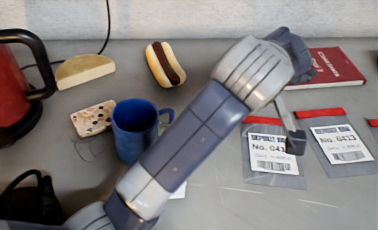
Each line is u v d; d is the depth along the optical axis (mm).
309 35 897
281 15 854
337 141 636
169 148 378
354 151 620
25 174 461
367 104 719
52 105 718
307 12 849
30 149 635
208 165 609
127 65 814
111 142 647
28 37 556
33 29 875
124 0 820
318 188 575
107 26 871
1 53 572
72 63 774
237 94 365
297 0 825
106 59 787
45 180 533
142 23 866
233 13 849
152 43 879
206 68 806
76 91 749
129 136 546
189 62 822
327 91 748
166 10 840
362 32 893
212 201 558
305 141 399
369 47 865
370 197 563
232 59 354
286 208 549
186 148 372
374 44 875
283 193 569
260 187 577
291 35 504
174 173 376
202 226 528
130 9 837
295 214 542
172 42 882
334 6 838
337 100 728
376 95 739
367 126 675
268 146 628
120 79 777
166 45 792
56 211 501
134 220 405
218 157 621
